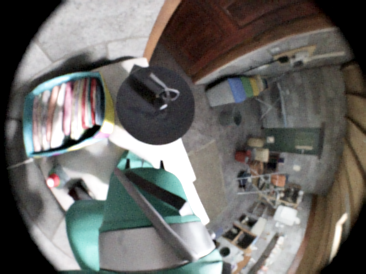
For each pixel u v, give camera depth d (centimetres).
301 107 184.5
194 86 150.4
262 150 224.5
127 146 33.6
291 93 195.4
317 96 130.9
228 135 196.9
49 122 10.1
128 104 12.4
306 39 25.9
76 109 14.5
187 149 147.0
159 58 117.7
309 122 175.8
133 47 31.7
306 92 155.5
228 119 164.7
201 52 99.2
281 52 60.9
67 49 11.0
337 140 102.0
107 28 15.3
